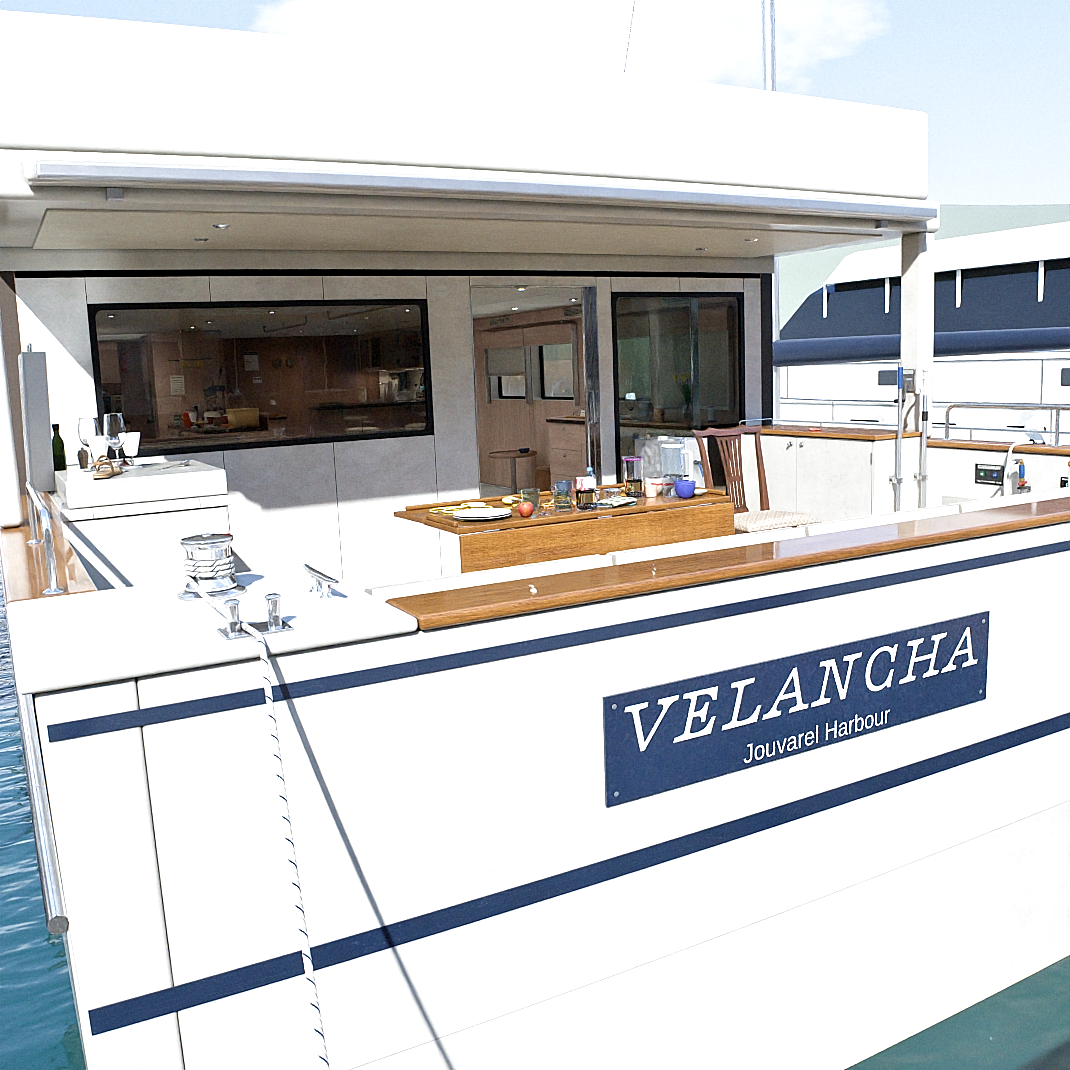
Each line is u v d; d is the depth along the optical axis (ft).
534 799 8.420
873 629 10.063
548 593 8.269
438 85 15.559
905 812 10.657
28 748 9.946
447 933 8.189
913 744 10.574
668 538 15.108
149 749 6.894
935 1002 11.353
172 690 6.917
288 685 7.289
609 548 14.635
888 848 10.603
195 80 13.899
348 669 7.505
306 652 7.339
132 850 6.918
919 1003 11.214
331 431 39.629
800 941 10.148
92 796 6.749
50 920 6.712
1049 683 11.581
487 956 8.399
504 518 14.301
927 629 10.408
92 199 13.390
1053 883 12.161
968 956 11.531
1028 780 11.631
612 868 8.881
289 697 7.304
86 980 6.872
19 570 10.291
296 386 47.105
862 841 10.394
